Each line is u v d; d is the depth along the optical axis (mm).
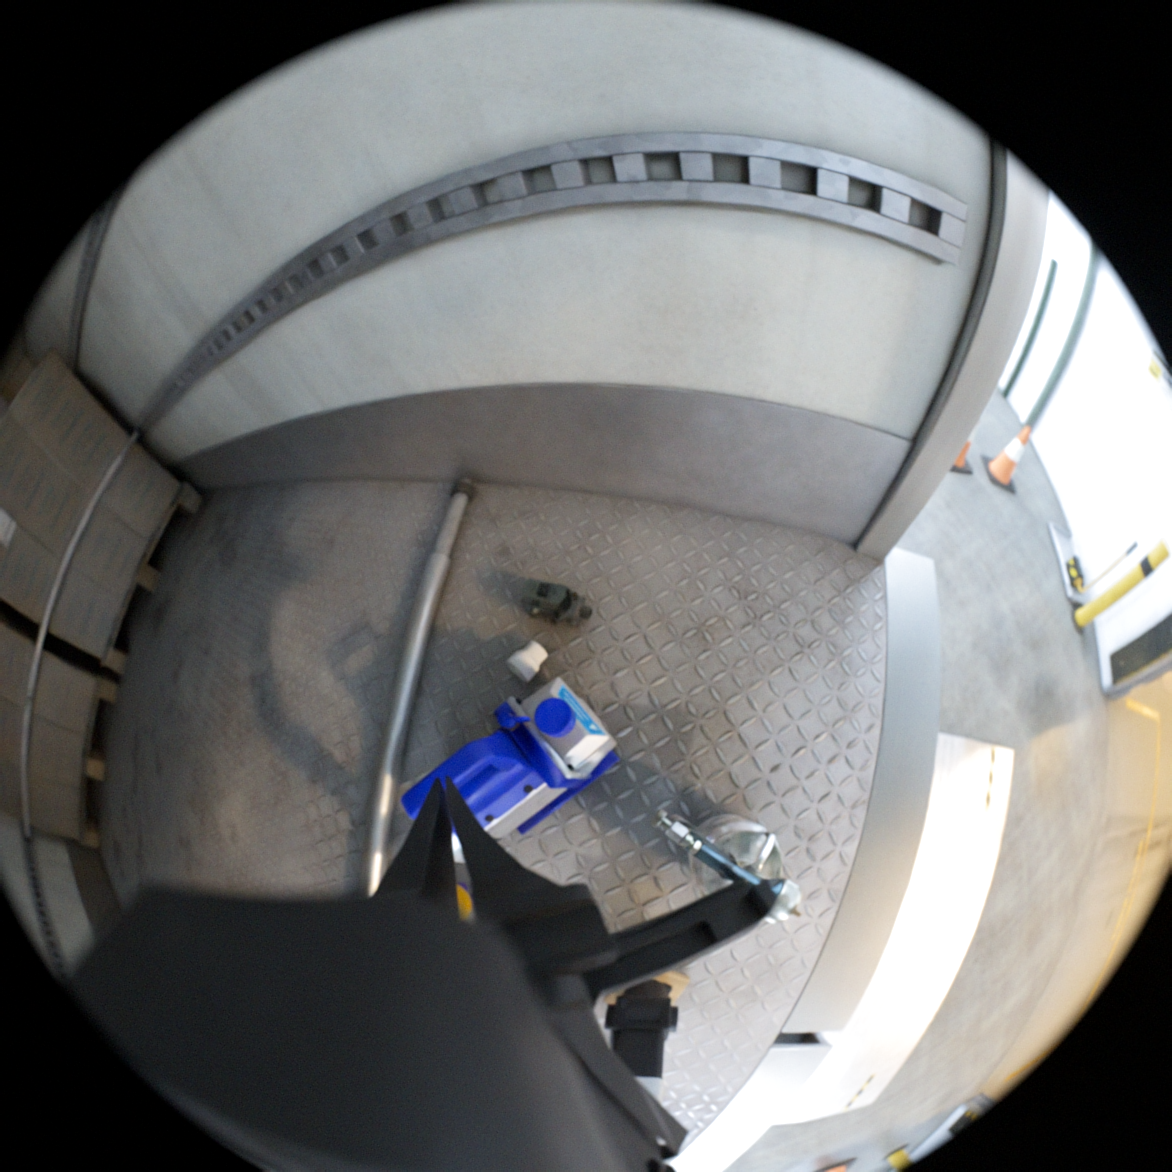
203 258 228
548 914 76
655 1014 265
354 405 628
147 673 886
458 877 489
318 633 725
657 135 136
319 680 676
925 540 1538
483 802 378
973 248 97
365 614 715
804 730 486
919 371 270
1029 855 756
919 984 688
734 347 364
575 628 616
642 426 528
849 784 440
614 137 146
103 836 643
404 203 225
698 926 88
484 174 196
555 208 234
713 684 540
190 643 853
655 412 495
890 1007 676
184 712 746
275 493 1027
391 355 498
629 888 448
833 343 302
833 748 466
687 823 316
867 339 275
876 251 176
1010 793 948
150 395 614
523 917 74
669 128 133
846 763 453
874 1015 683
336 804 566
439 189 212
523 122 142
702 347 380
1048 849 703
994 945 617
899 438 361
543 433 601
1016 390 1628
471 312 406
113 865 573
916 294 192
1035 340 1052
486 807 399
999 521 1458
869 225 145
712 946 79
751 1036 303
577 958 67
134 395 604
